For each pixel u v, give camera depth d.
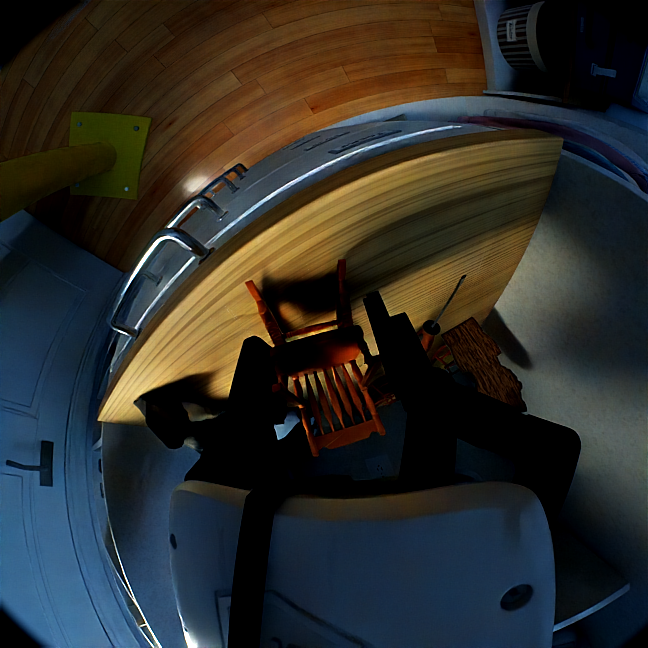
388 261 0.099
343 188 0.058
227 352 0.128
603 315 0.062
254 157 0.499
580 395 0.100
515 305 0.177
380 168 0.054
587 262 0.062
